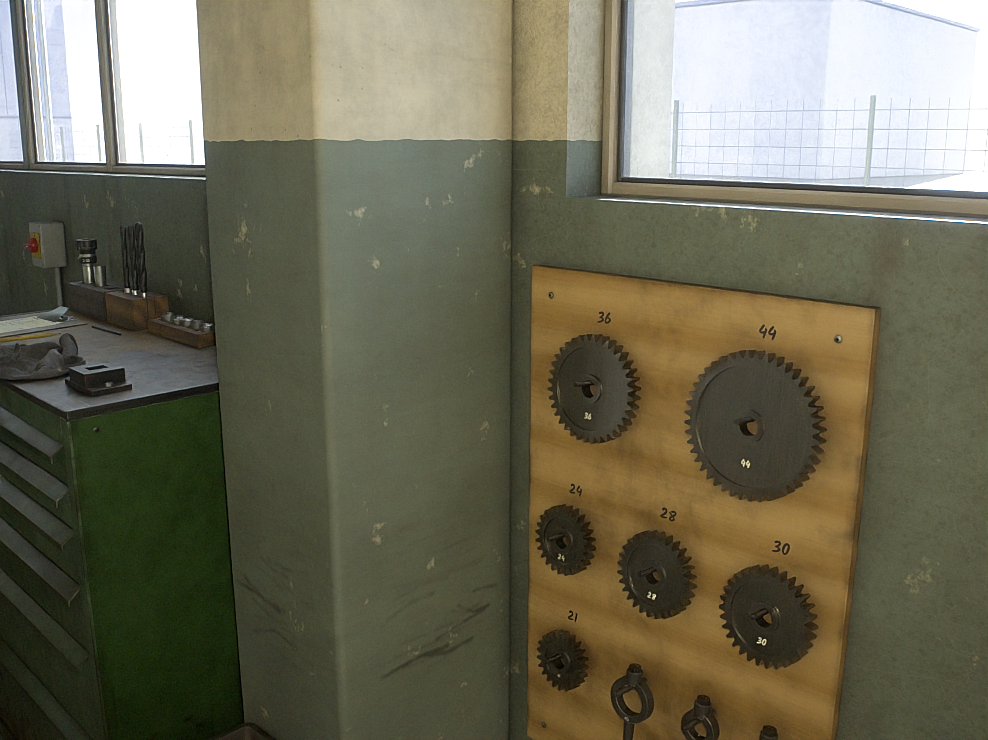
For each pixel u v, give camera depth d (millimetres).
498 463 1488
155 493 1581
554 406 1358
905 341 1032
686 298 1208
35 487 1557
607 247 1309
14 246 3053
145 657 1615
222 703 1743
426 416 1363
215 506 1667
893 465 1065
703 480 1235
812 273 1098
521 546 1533
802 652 1138
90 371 1577
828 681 1148
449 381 1384
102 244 2534
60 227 2703
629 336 1284
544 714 1532
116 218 2443
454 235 1344
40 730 1888
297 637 1398
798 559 1152
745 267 1160
